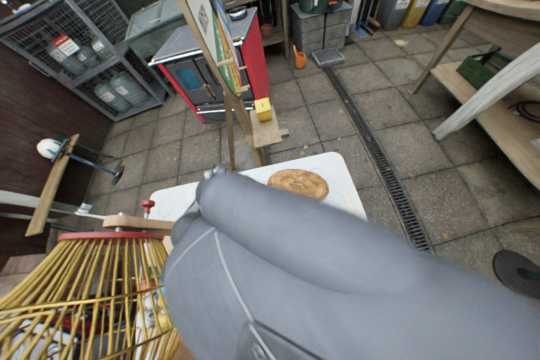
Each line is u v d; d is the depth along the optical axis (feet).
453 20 5.760
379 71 5.154
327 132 4.518
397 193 3.446
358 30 6.373
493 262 2.420
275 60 6.594
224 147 5.068
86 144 5.830
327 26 5.270
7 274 2.340
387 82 4.874
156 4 4.867
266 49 7.154
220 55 1.177
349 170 3.918
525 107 2.708
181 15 4.363
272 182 1.335
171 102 6.891
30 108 4.057
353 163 3.972
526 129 2.524
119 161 5.972
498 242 2.537
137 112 6.919
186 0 0.669
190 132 5.721
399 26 6.159
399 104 4.425
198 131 5.649
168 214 1.695
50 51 4.226
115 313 1.947
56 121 4.795
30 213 4.510
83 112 5.839
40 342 1.492
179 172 5.027
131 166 5.672
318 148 4.359
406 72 4.907
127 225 0.736
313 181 1.223
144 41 4.805
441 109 4.064
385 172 3.731
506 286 2.228
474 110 2.579
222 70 1.146
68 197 4.872
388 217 3.284
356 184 3.737
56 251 0.474
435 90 4.373
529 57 1.760
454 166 3.381
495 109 2.847
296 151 4.462
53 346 1.444
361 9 6.281
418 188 3.380
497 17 2.193
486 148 3.333
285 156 4.466
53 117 4.705
